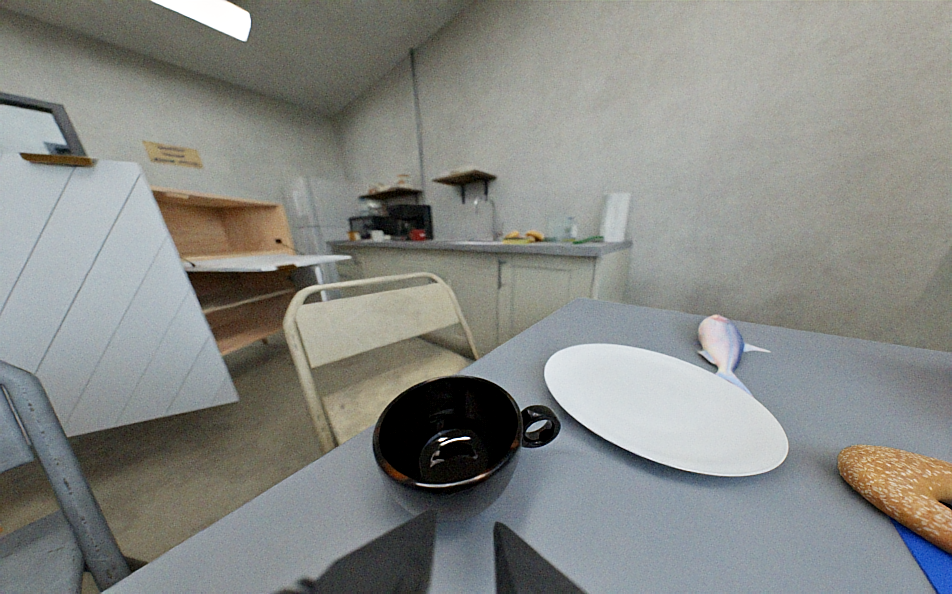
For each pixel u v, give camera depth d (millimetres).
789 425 219
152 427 940
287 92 2238
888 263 765
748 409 224
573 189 1300
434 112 1766
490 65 1413
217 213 1381
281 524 148
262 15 1458
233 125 2150
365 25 1534
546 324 471
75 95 1595
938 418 226
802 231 856
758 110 849
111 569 300
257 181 2335
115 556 306
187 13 1351
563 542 138
